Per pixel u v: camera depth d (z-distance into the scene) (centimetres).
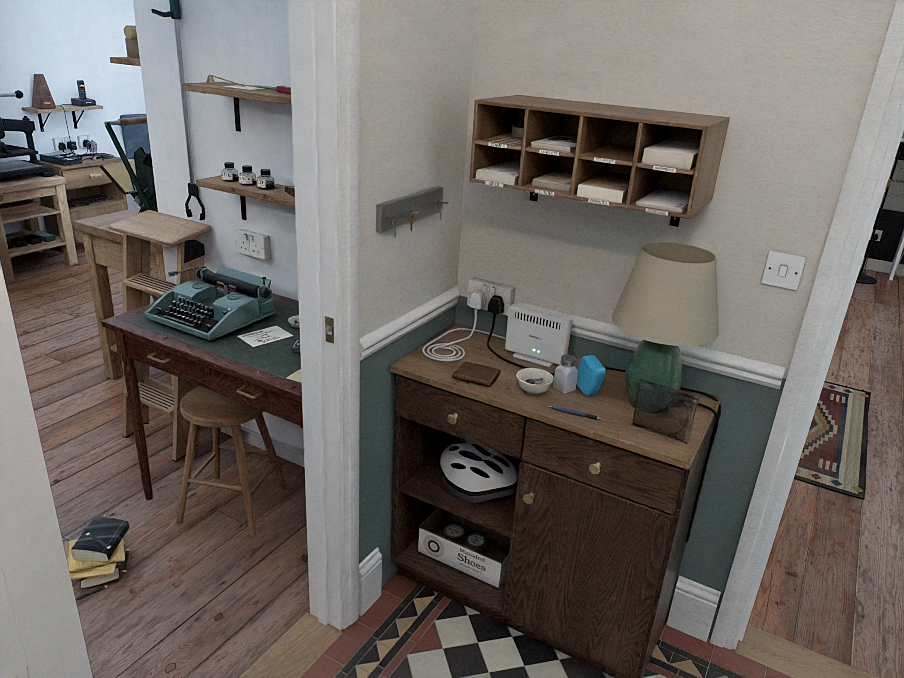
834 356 424.7
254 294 239.0
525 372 189.6
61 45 498.8
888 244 584.8
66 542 242.0
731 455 194.8
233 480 279.3
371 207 171.3
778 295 174.4
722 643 215.2
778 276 172.2
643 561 177.6
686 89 169.3
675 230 181.9
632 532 176.3
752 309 178.7
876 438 337.6
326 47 145.9
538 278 206.9
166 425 313.4
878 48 147.7
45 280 467.8
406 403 201.0
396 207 177.6
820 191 162.1
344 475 190.8
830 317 169.2
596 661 204.9
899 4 142.3
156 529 250.6
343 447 186.8
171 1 239.0
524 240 205.0
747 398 187.1
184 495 250.4
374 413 198.0
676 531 174.5
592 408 180.9
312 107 151.4
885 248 586.9
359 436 194.1
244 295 237.8
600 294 198.5
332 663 202.7
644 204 160.1
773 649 215.7
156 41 253.3
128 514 257.1
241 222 262.4
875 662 213.9
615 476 173.5
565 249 199.4
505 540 235.1
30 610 102.6
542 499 187.4
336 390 179.0
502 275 212.7
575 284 201.4
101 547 225.4
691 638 218.5
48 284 461.6
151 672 196.6
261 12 225.4
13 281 463.0
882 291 545.0
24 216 461.5
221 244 272.0
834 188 160.5
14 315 413.3
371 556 217.3
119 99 547.6
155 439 302.8
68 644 111.4
